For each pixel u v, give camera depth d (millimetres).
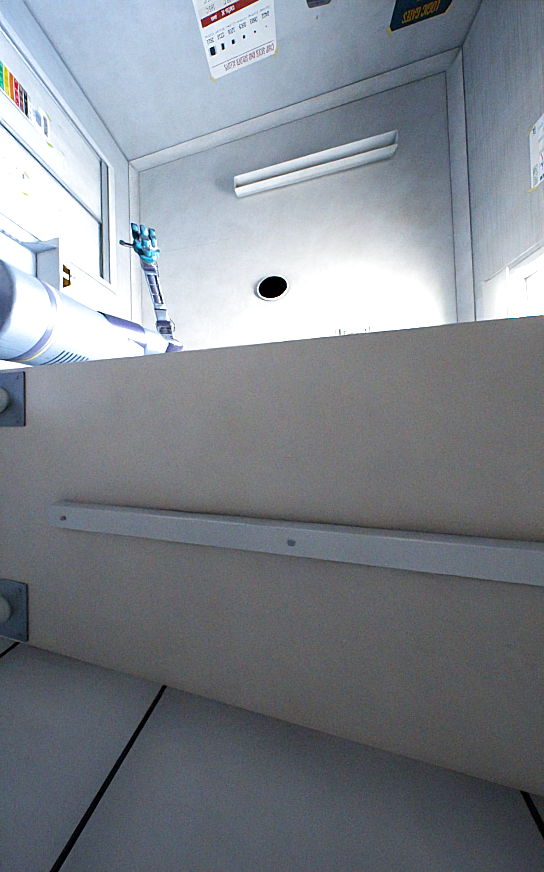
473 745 187
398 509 202
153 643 260
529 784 178
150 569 262
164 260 2254
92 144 1856
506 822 176
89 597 282
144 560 264
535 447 179
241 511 237
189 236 2190
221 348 244
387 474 204
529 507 180
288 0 1423
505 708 182
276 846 168
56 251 1384
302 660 220
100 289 1898
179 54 1623
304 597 221
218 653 241
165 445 259
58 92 1589
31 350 557
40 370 306
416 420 199
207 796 191
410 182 1742
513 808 183
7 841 172
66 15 1461
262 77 1739
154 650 260
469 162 1579
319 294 1895
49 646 297
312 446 220
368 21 1503
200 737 227
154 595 260
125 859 164
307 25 1514
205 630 245
